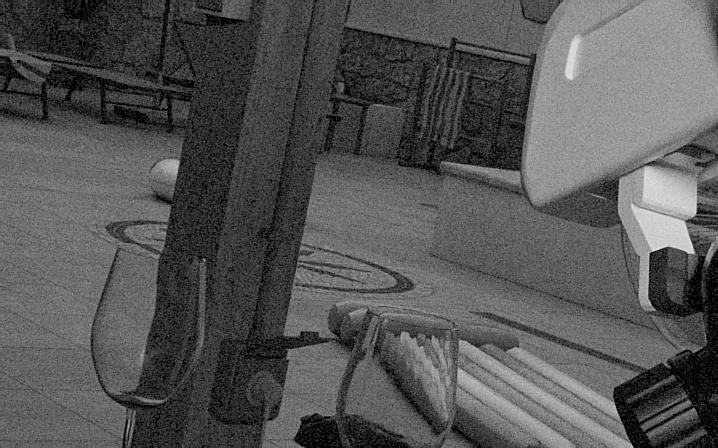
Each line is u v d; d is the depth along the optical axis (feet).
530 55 46.469
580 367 22.495
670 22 1.849
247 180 7.978
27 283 20.796
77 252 23.709
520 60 47.512
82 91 52.916
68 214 27.045
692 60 1.781
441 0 50.146
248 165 7.964
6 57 39.969
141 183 32.833
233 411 7.998
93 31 52.454
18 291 20.201
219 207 8.007
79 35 52.289
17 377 16.139
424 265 29.226
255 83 7.904
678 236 1.867
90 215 27.403
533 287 28.981
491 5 48.678
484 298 26.851
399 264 28.761
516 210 29.377
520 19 47.837
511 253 29.394
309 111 8.118
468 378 18.388
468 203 30.207
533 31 47.456
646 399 1.673
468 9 49.327
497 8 48.502
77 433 14.644
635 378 1.704
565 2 2.039
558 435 16.457
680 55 1.803
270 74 7.933
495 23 48.521
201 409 8.087
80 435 14.601
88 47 52.562
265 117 7.967
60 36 52.350
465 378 18.408
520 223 29.291
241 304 8.106
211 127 8.092
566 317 26.544
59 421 14.907
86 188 30.553
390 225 33.955
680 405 1.663
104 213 27.928
